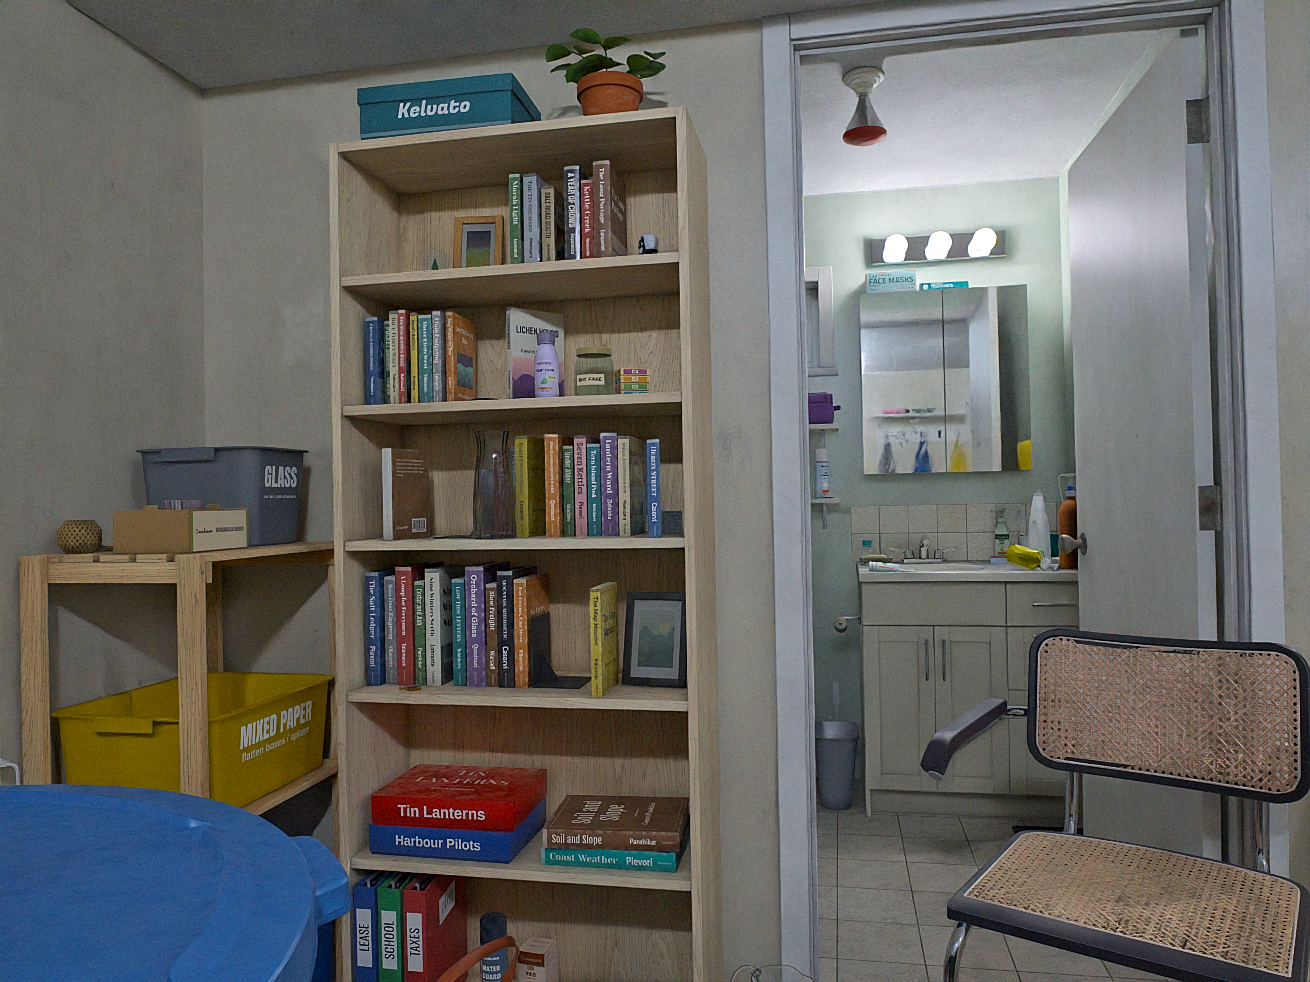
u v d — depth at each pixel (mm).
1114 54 2453
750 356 1870
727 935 1869
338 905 610
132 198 1905
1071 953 2134
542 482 1841
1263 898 1395
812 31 1838
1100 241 2341
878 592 3065
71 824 692
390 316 1808
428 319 1801
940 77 2579
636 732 1881
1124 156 2151
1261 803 1540
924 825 2995
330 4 1778
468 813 1713
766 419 1863
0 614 1581
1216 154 1736
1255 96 1677
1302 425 1669
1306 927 1304
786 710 1837
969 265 3460
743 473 1871
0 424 1589
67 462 1730
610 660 1715
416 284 1744
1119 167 2187
